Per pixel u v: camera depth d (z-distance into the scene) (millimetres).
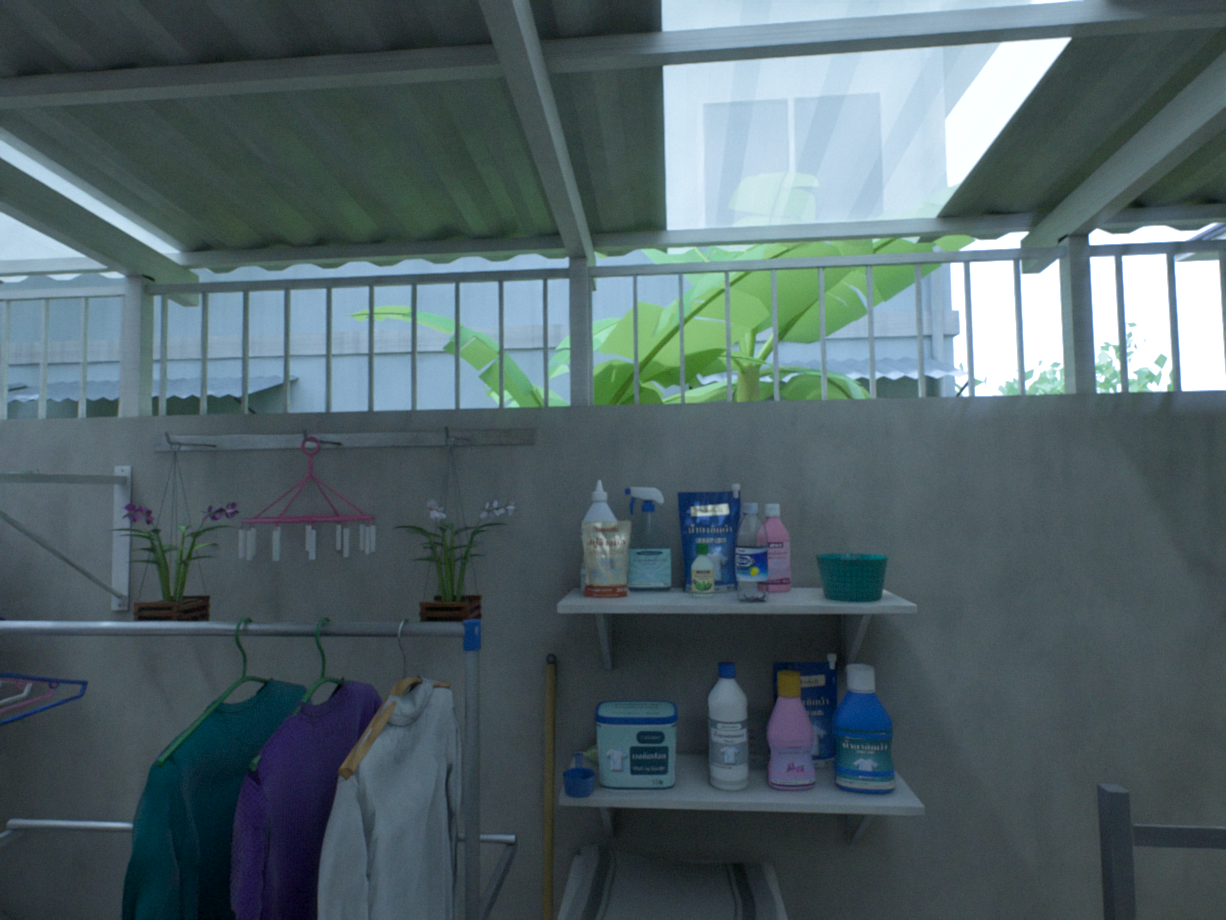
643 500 1828
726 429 1818
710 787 1580
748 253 2284
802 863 1747
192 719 1909
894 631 1755
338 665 1880
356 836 975
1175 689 1690
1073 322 1787
